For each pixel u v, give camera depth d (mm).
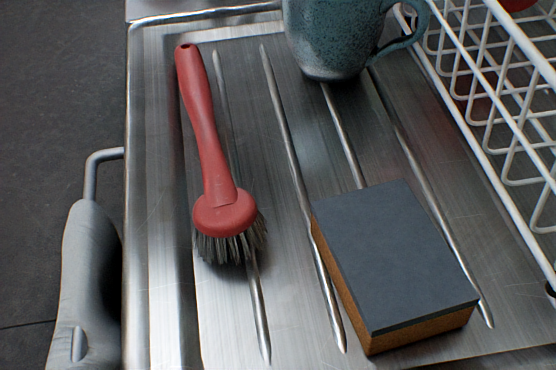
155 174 415
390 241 331
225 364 321
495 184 367
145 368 315
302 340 329
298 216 390
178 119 462
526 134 429
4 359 1294
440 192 397
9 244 1515
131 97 474
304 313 340
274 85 483
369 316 299
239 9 557
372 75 485
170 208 393
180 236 378
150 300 345
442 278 312
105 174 1670
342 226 340
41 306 1382
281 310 342
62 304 433
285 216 391
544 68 285
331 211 348
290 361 320
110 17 2248
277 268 363
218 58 513
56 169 1695
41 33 2198
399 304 303
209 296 351
